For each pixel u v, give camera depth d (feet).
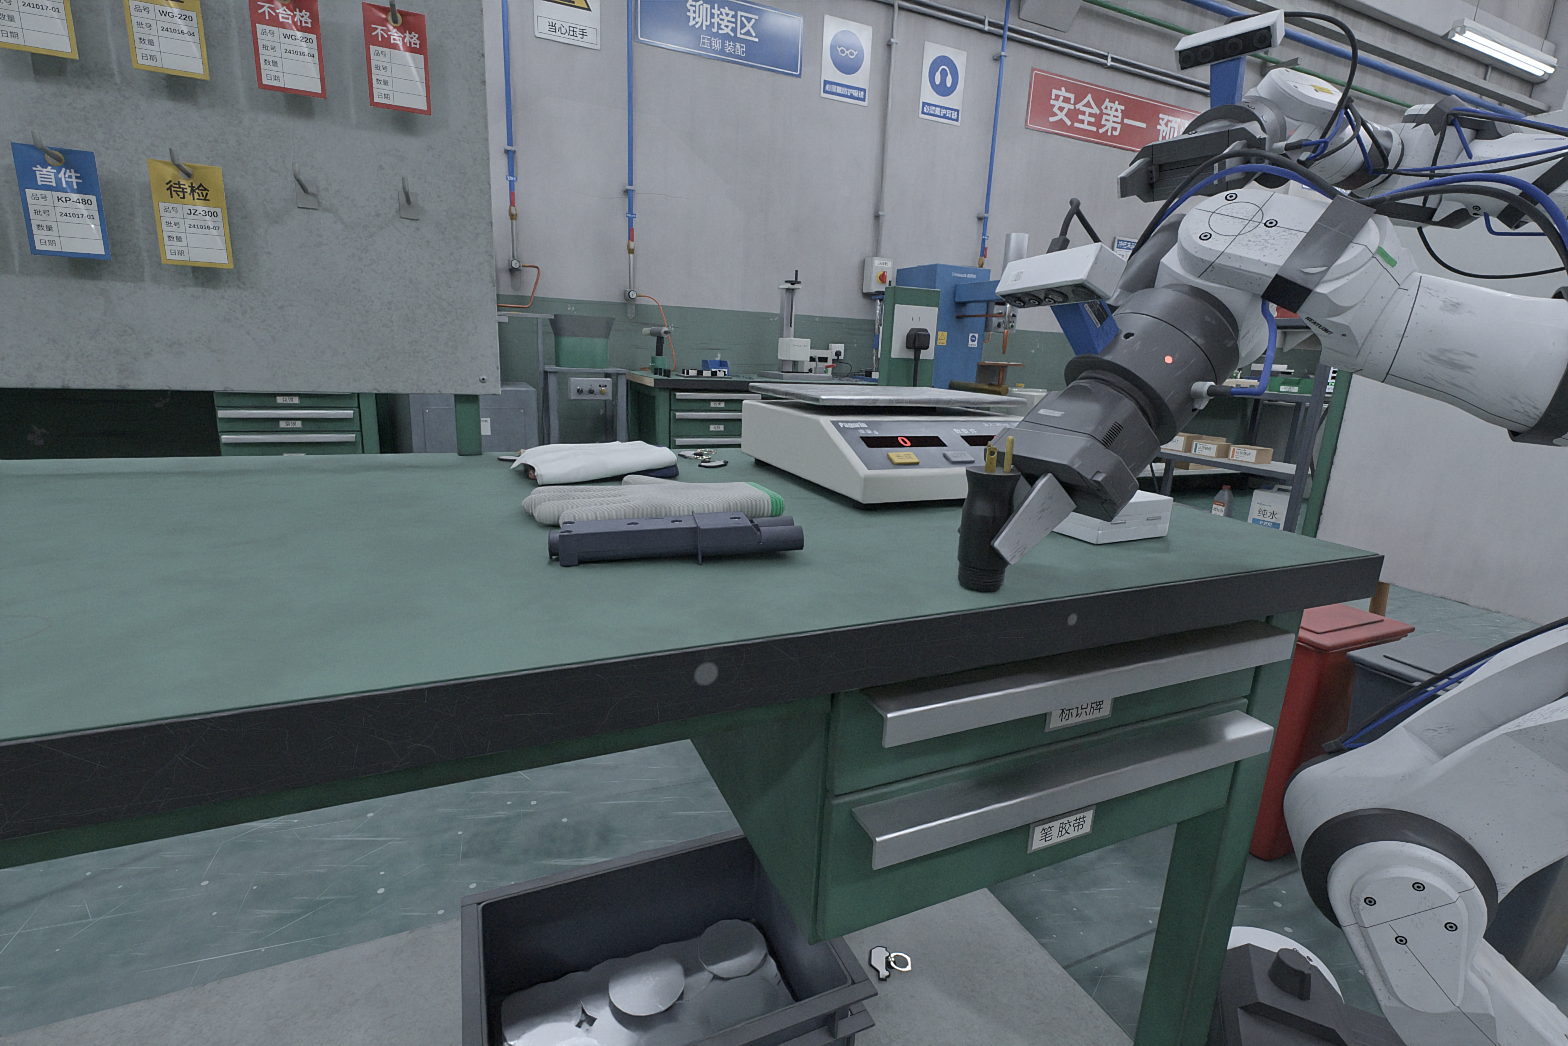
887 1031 2.839
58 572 1.439
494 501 2.227
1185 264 1.575
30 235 2.248
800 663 1.321
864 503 2.262
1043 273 1.494
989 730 1.745
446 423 9.770
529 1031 2.652
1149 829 2.126
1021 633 1.542
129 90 2.318
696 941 3.099
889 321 3.753
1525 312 1.268
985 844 1.836
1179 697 2.036
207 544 1.664
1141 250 1.741
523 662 1.139
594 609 1.376
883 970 3.105
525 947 2.872
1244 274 1.472
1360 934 2.169
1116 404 1.481
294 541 1.719
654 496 2.056
